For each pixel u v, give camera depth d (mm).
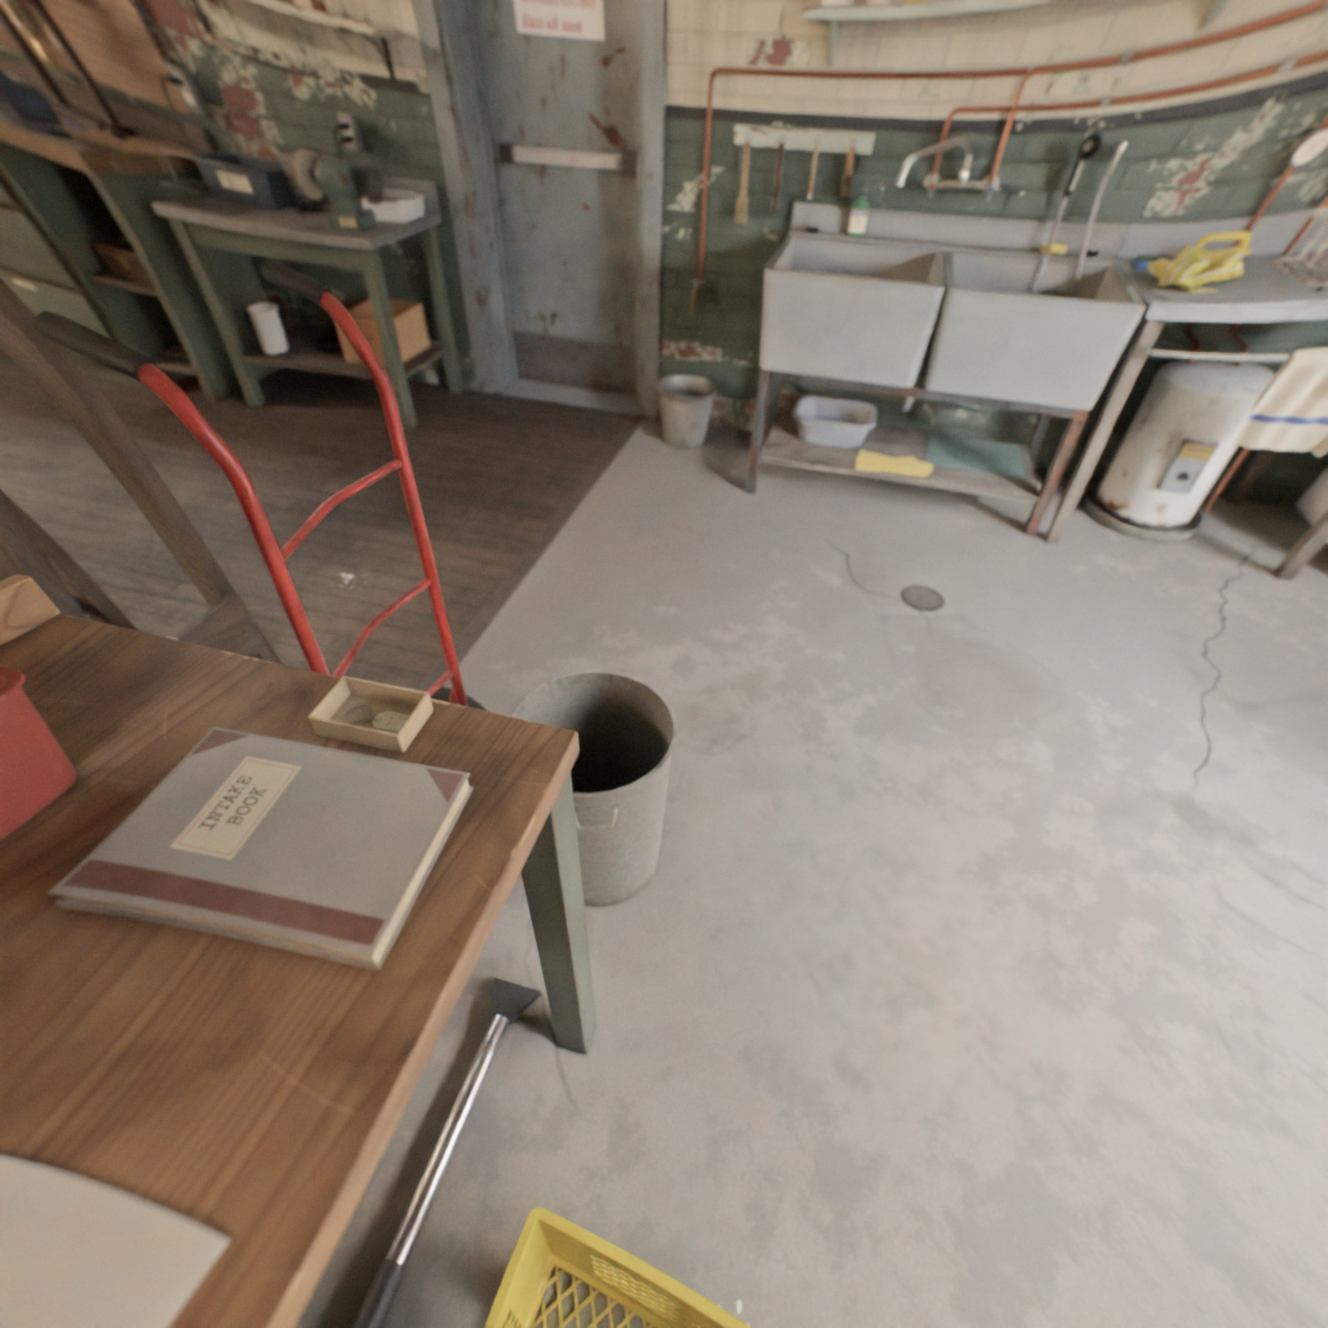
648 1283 949
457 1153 1231
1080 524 2883
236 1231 491
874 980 1478
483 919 654
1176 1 2311
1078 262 2594
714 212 2892
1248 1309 1185
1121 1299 1161
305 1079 549
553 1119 1273
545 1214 974
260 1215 495
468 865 690
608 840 1380
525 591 2433
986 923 1581
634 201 3119
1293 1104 1367
